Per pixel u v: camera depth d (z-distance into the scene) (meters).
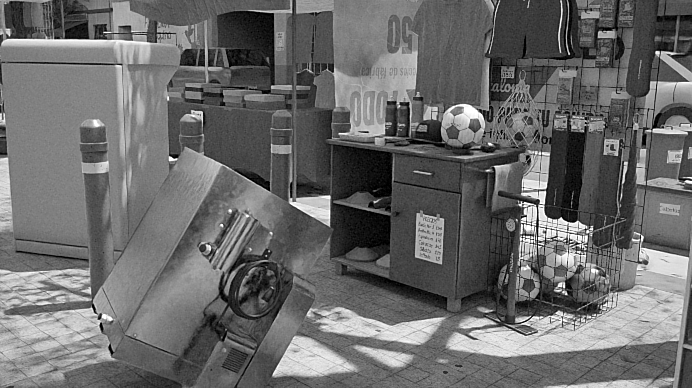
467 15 3.865
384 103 6.485
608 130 3.567
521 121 3.634
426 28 4.076
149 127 4.200
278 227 2.365
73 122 3.938
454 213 3.202
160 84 4.247
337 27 5.905
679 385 2.034
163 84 4.279
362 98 6.261
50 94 3.953
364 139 3.631
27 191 4.125
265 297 2.288
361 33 6.107
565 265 3.290
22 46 3.961
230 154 6.435
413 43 6.610
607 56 3.425
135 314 2.194
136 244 2.549
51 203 4.086
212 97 6.618
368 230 4.084
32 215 4.145
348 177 3.889
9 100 4.050
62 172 4.022
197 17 6.219
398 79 6.522
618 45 3.471
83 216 4.030
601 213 3.525
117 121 3.853
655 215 4.640
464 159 3.116
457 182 3.181
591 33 3.467
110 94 3.830
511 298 3.158
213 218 2.249
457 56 3.944
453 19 3.932
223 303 2.323
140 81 4.043
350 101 6.140
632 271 3.695
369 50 6.212
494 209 3.262
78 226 4.054
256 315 2.285
